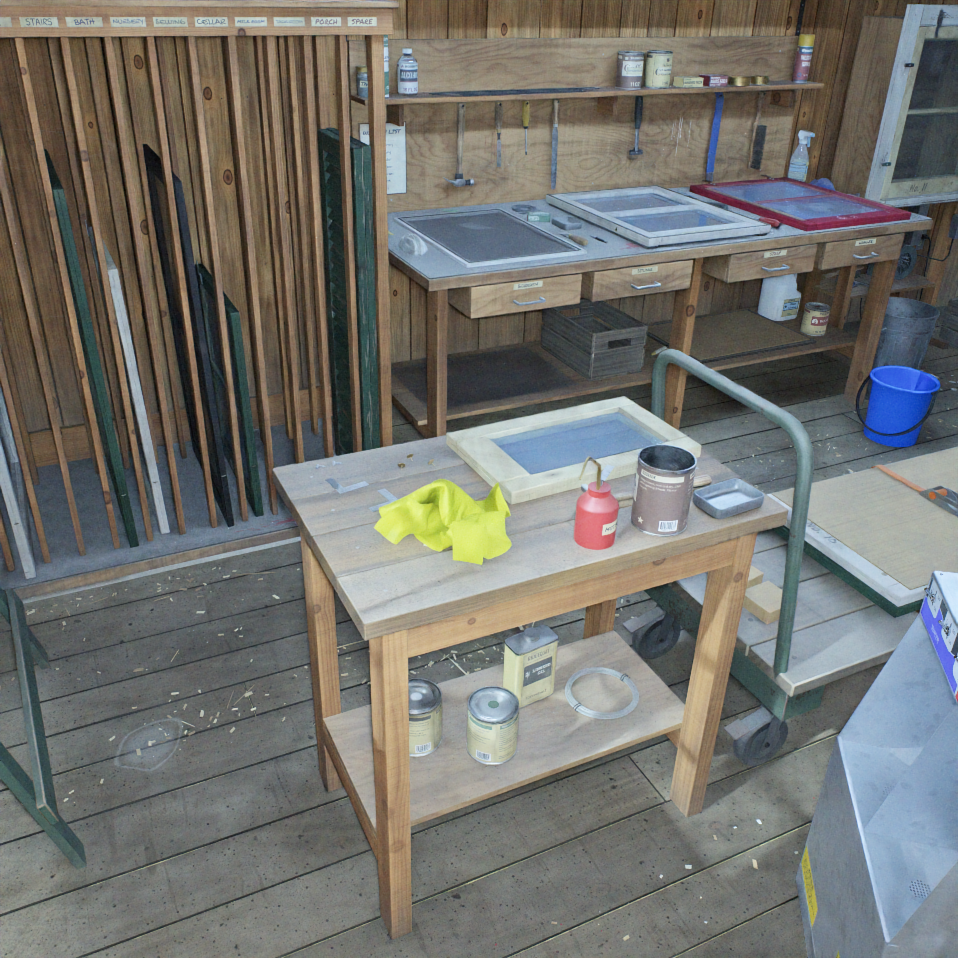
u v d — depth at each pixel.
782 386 4.433
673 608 2.500
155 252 3.175
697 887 2.017
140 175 3.059
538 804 2.203
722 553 1.806
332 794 2.213
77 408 3.575
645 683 2.230
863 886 1.578
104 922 1.908
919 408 3.804
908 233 4.791
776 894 2.007
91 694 2.489
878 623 2.308
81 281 2.589
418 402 3.505
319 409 3.877
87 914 1.923
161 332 3.586
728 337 4.158
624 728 2.097
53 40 2.777
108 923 1.906
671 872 2.048
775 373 4.572
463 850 2.084
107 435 2.817
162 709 2.446
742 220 3.544
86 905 1.941
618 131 3.954
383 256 2.965
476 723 1.953
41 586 2.850
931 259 4.873
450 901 1.971
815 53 4.337
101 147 2.992
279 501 3.299
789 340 4.144
